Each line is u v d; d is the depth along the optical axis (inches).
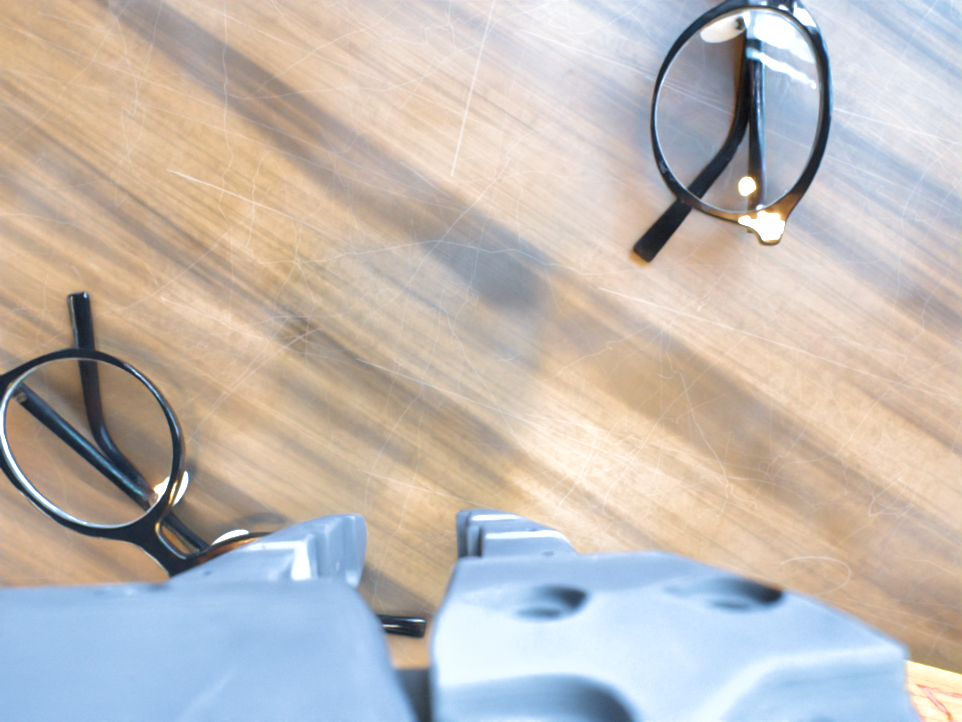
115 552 7.89
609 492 7.73
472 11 7.21
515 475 7.73
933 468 7.66
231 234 7.49
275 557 3.21
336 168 7.40
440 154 7.37
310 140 7.38
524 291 7.51
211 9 7.25
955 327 7.49
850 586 7.81
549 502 7.76
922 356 7.53
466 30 7.24
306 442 7.72
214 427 7.72
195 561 7.12
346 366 7.63
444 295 7.53
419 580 7.87
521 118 7.32
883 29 7.18
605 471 7.71
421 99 7.32
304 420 7.70
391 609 7.91
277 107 7.34
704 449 7.67
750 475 7.69
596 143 7.34
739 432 7.64
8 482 7.82
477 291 7.52
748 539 7.77
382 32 7.25
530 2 7.20
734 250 7.44
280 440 7.72
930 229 7.38
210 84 7.33
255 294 7.56
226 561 3.18
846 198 7.36
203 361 7.64
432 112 7.33
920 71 7.21
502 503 7.76
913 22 7.16
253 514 7.82
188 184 7.44
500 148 7.36
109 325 7.61
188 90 7.34
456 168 7.39
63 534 7.87
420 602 7.90
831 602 7.83
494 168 7.38
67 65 7.33
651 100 7.28
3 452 6.90
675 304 7.51
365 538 4.35
